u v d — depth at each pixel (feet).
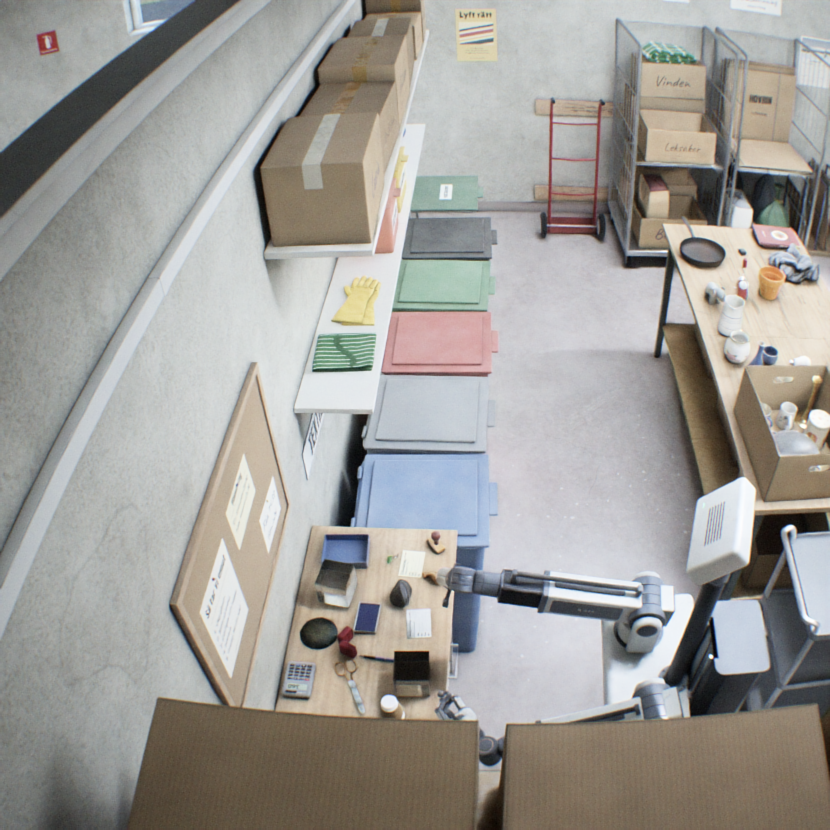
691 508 12.535
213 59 5.258
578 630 10.983
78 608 3.552
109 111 3.598
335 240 6.779
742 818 2.566
